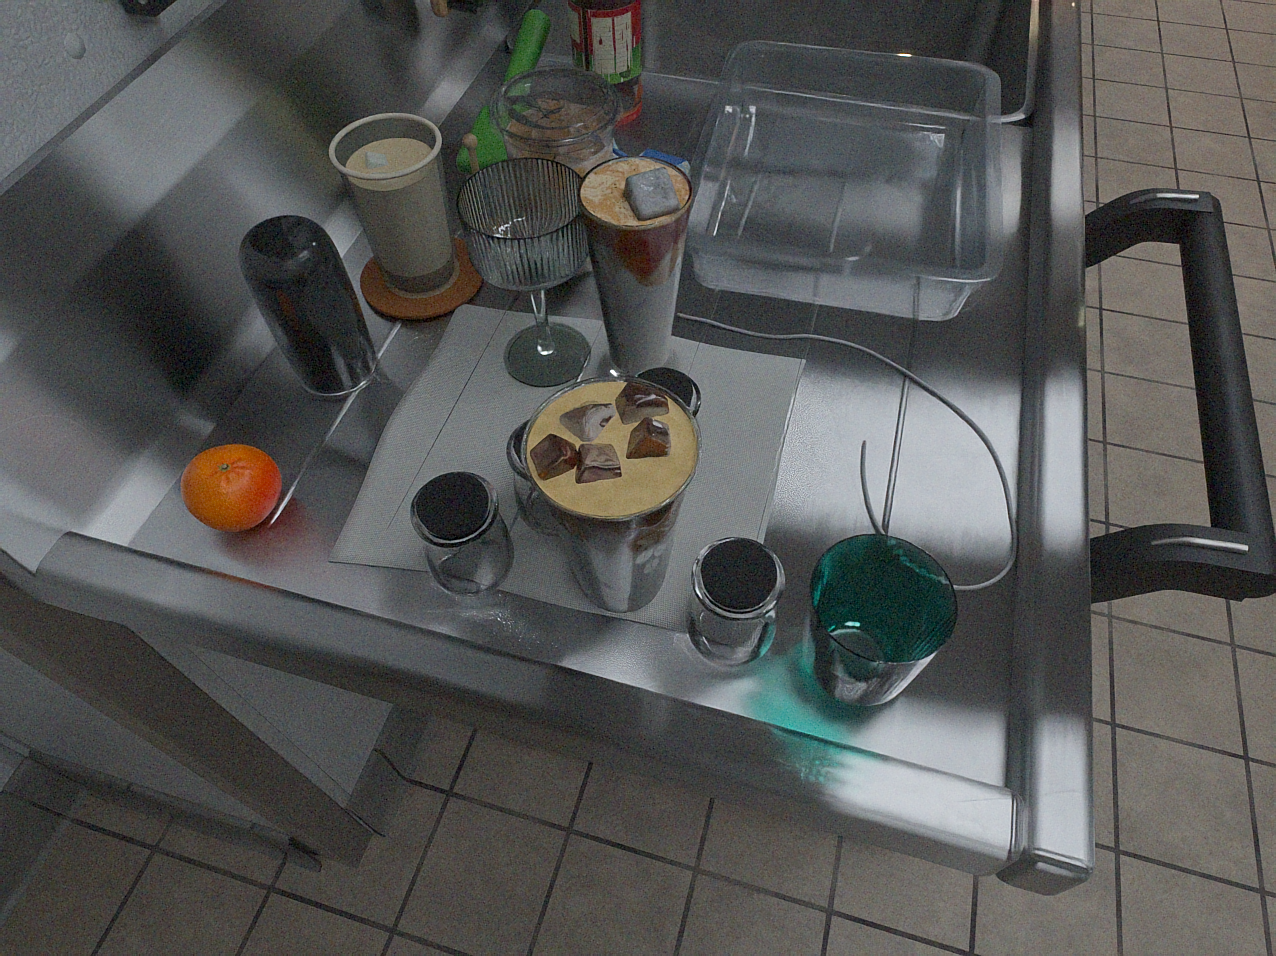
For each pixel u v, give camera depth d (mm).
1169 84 2543
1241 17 2765
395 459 639
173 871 1313
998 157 849
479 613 565
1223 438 657
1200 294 754
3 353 503
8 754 1239
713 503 611
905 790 465
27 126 542
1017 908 1264
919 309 724
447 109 911
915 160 848
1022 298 731
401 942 1251
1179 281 2045
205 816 1223
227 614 534
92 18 569
